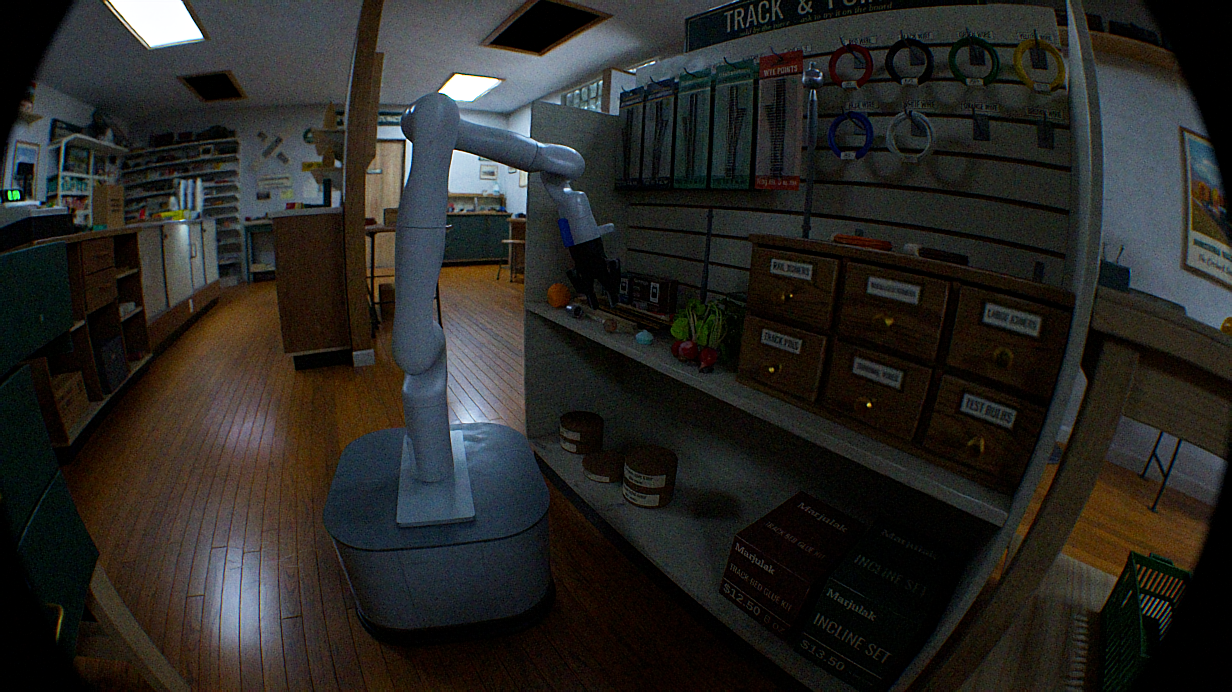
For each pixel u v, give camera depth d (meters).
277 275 1.889
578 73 4.665
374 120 2.248
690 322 0.838
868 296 0.501
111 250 1.212
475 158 6.684
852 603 0.537
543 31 3.390
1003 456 0.359
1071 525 0.263
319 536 0.956
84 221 2.211
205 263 3.078
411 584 0.665
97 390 1.066
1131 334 0.208
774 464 1.058
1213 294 0.559
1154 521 0.661
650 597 0.913
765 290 0.640
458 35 3.368
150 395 1.460
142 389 1.494
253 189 4.746
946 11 0.512
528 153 0.801
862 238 0.572
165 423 1.271
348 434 1.510
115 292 1.274
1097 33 0.780
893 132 0.642
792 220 0.923
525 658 0.721
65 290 0.264
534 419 1.402
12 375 0.135
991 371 0.373
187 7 1.483
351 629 0.700
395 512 0.725
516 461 0.951
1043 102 0.418
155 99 2.801
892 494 0.786
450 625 0.719
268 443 1.339
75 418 0.863
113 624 0.248
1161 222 0.849
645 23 3.160
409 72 4.292
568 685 0.666
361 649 0.657
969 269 0.390
